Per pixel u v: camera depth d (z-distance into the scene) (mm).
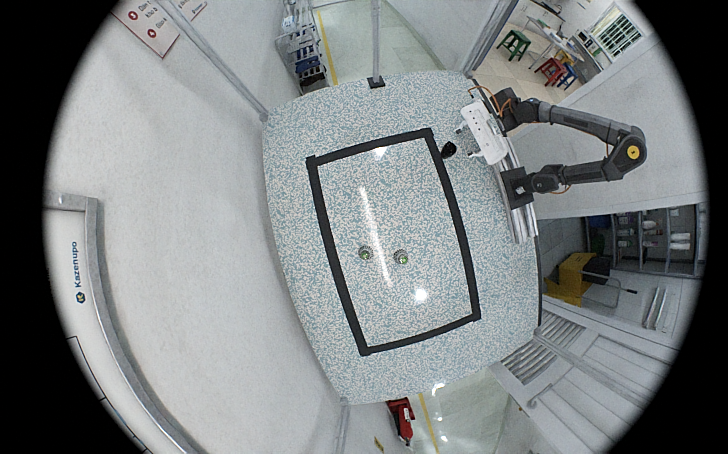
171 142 198
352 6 1687
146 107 112
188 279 207
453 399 1193
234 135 444
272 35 742
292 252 513
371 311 497
